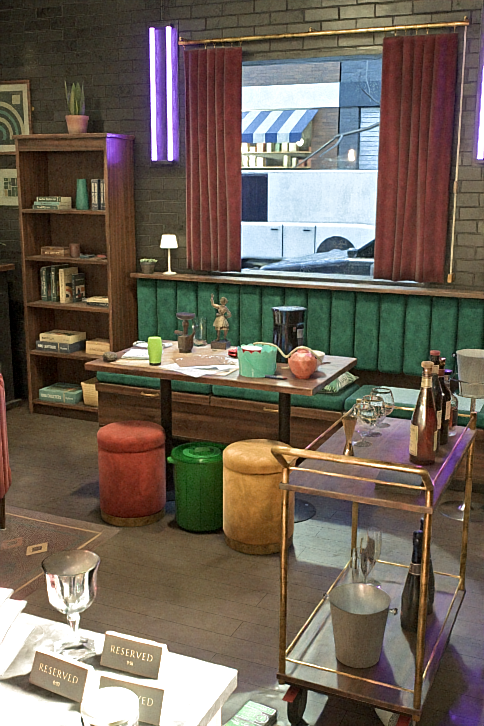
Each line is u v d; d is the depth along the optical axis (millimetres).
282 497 2342
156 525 3967
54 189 5741
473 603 3251
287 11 4841
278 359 4078
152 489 3947
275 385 3649
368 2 4642
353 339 4993
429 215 4639
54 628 1386
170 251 5485
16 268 6041
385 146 4667
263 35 4833
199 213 5241
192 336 4243
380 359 4929
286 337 4050
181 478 3848
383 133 4655
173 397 4965
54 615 3146
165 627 3066
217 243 5223
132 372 3947
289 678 2451
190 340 4258
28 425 5558
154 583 3399
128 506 3919
